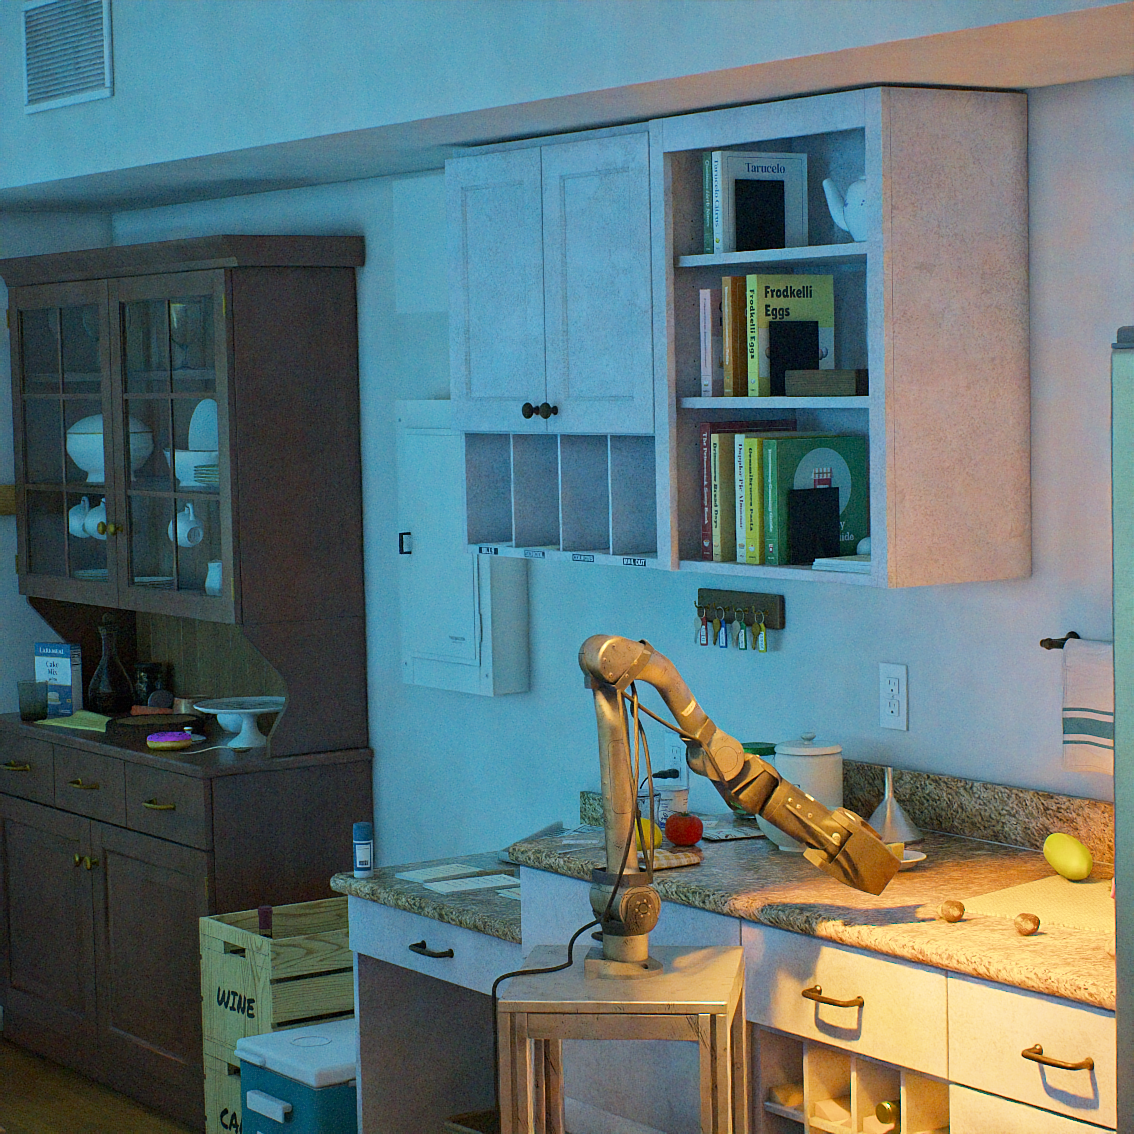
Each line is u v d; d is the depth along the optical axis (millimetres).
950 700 4755
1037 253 4517
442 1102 5476
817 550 4735
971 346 4468
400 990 5407
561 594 5721
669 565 4866
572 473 5190
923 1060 3913
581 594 5660
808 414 5010
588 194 5012
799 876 4390
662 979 3866
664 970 3923
